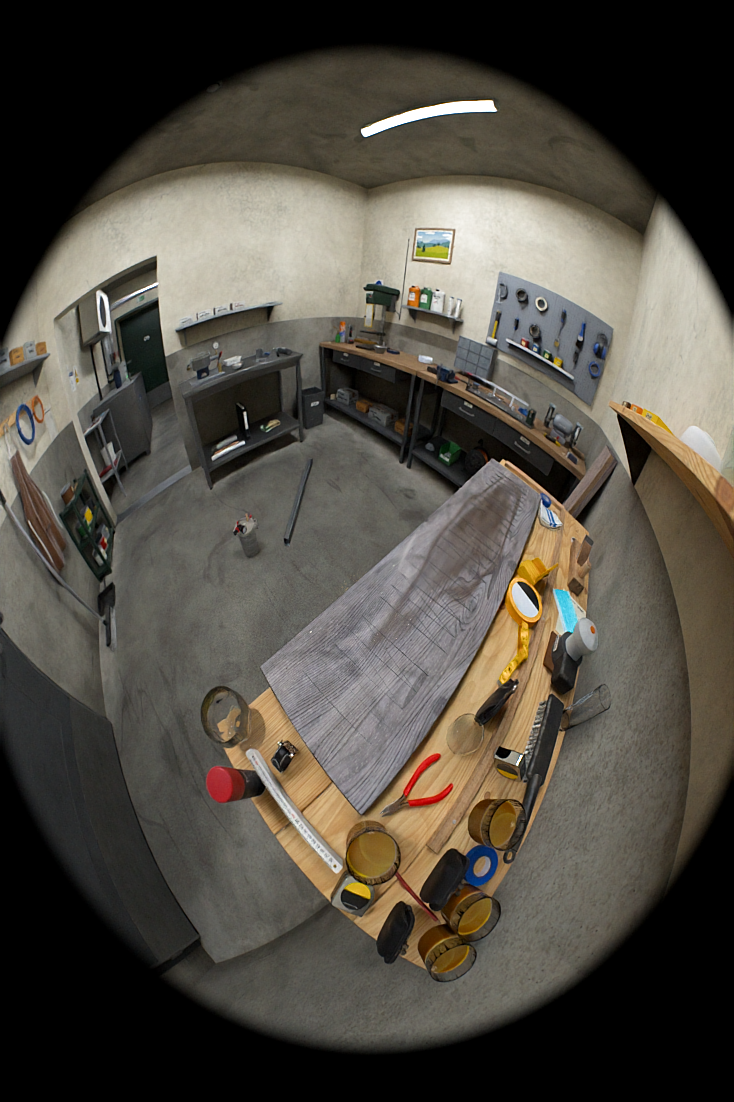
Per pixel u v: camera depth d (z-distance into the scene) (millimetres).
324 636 462
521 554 706
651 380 390
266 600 1454
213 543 1666
